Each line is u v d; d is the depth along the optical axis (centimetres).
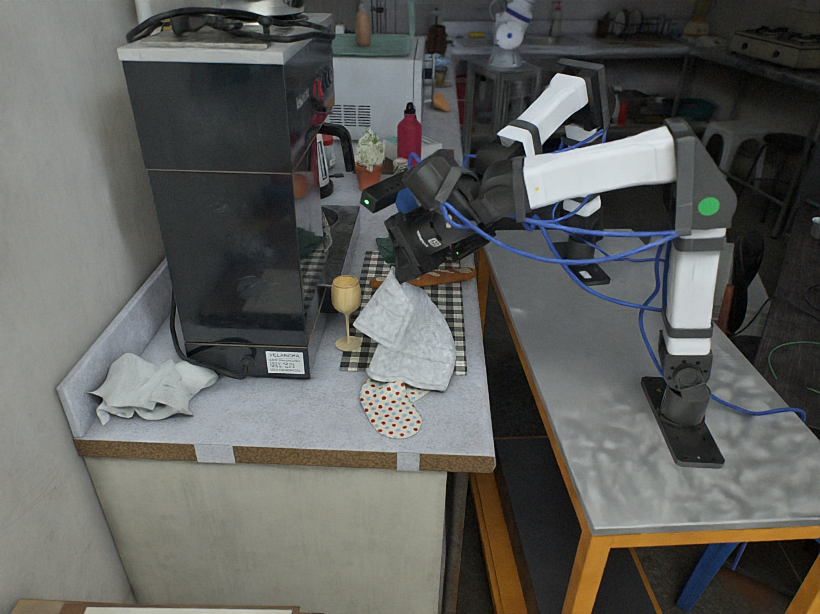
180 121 85.0
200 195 90.8
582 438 93.4
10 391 81.3
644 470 88.0
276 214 91.9
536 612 136.1
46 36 86.3
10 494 82.0
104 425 98.5
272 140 85.8
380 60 213.4
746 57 401.8
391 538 106.2
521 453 174.7
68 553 96.1
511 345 275.9
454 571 115.5
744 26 450.3
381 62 213.8
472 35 455.3
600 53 428.3
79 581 99.6
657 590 174.1
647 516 81.1
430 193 82.3
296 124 89.9
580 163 76.9
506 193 79.2
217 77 81.6
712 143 495.4
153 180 89.8
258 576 113.4
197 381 104.0
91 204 99.2
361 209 175.7
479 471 96.0
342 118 224.5
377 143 180.6
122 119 108.2
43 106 86.1
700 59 501.7
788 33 401.6
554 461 172.2
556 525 153.7
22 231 82.6
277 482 99.9
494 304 305.9
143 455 97.1
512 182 78.9
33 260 85.1
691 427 94.0
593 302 127.8
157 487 101.7
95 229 100.7
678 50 436.6
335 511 103.1
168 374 102.1
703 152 71.4
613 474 87.3
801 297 172.8
